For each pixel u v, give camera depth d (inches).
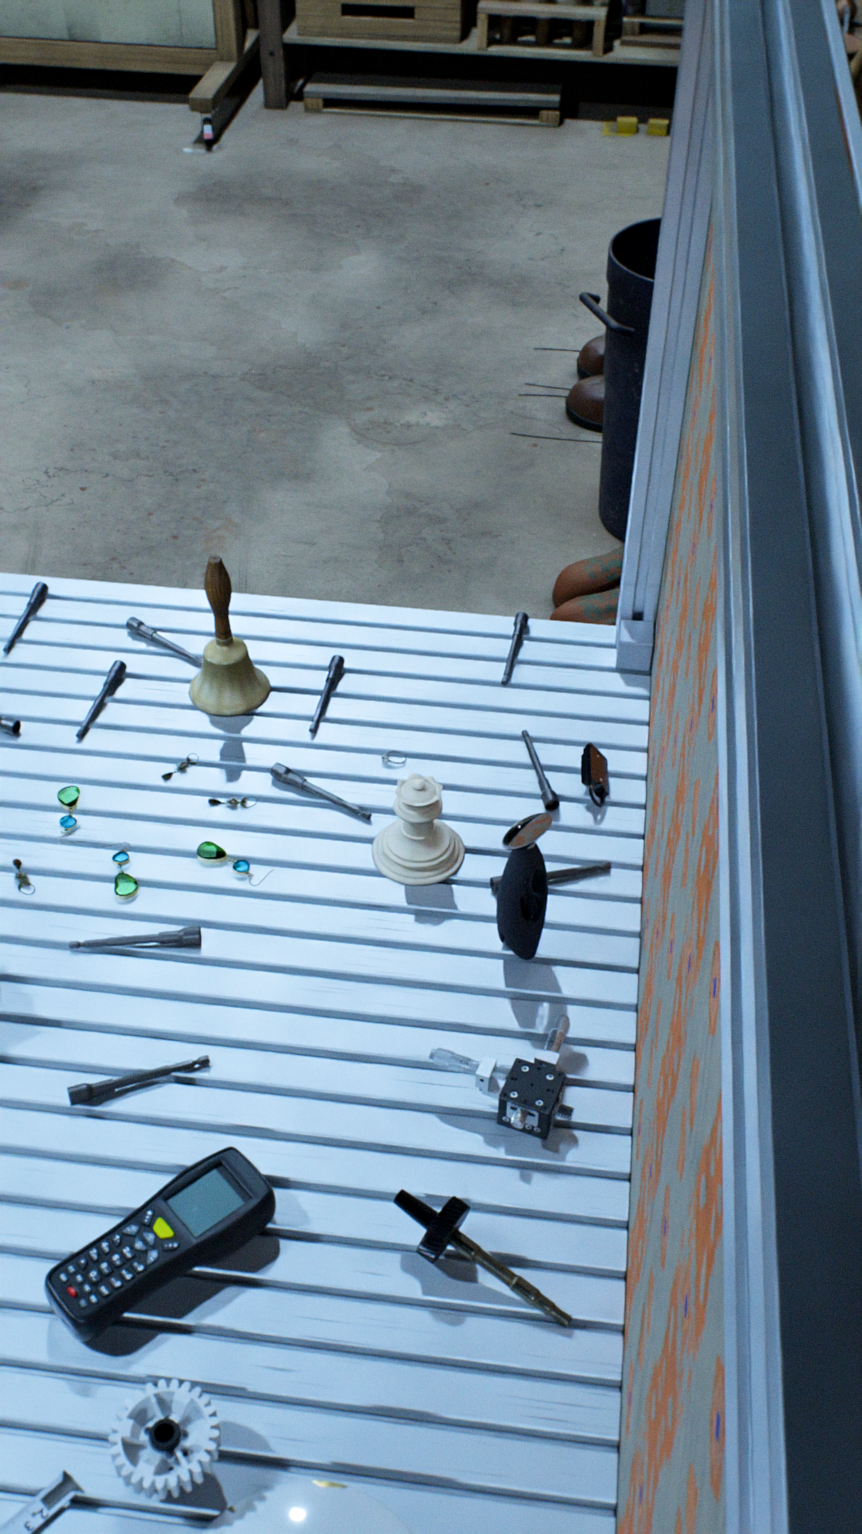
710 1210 24.00
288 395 136.16
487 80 189.43
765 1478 7.39
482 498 123.94
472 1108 46.10
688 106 48.45
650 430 56.23
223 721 59.21
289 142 181.45
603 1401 39.40
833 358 15.63
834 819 10.62
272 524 120.79
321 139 182.28
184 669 61.57
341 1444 38.50
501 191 171.12
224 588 56.87
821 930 9.79
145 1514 37.64
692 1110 28.33
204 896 52.37
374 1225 43.09
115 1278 40.35
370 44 182.90
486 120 186.46
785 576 12.70
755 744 11.13
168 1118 45.73
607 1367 40.07
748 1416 8.43
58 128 184.02
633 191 171.53
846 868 10.69
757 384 15.14
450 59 199.29
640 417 55.99
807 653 11.93
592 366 137.29
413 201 168.77
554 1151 44.96
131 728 59.08
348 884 52.86
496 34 185.25
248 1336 40.93
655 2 185.64
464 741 58.49
